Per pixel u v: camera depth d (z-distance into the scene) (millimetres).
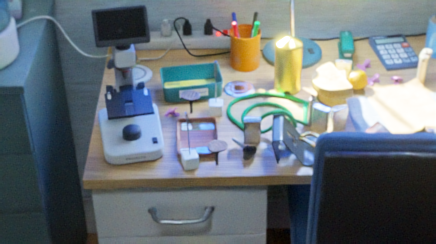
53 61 2024
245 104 1829
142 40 1509
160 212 1689
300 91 1874
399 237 1592
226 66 1975
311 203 1578
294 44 1788
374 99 1834
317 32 2112
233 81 1901
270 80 1917
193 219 1652
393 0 2061
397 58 1973
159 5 2051
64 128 2151
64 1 2038
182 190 1653
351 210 1542
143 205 1676
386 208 1535
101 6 2049
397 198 1515
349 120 1770
